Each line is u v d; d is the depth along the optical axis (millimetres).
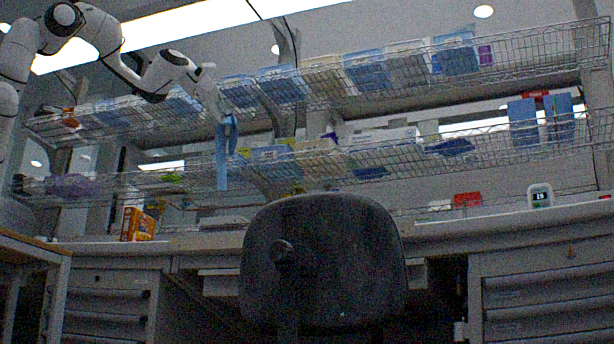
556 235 1311
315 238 1321
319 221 1331
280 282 1254
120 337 1639
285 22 2588
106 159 3368
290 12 2488
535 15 3579
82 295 1762
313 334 1251
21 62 1491
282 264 1233
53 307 1236
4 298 2282
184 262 1656
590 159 5188
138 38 2684
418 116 4806
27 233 2790
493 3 3505
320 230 1323
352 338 1995
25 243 1230
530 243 1327
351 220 1309
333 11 3652
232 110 2609
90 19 1691
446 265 1658
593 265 1234
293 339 1180
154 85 1846
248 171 2188
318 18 3719
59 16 1560
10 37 1504
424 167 2154
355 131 3254
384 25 3756
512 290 1313
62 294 1258
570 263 1277
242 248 1447
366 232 1291
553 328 1231
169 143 3710
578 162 5222
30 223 2822
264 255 1378
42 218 2853
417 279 1404
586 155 5220
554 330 1228
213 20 2551
